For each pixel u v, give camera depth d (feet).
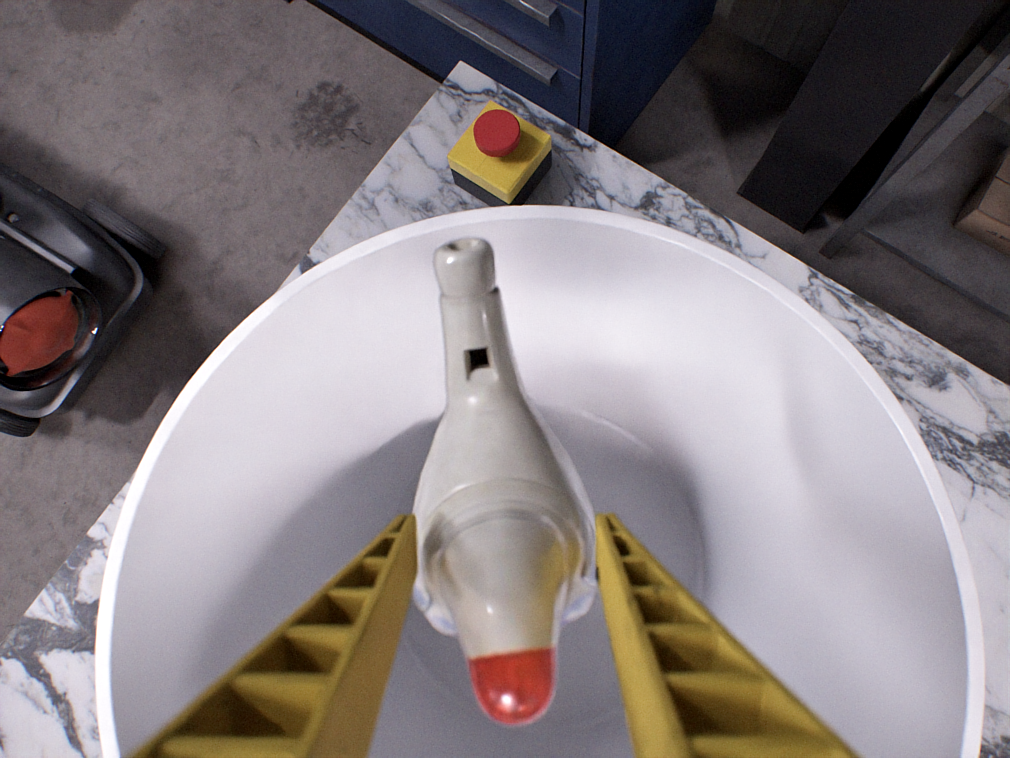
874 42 3.140
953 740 0.719
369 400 1.310
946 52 2.954
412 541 0.476
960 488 1.870
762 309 0.865
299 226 5.035
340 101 5.248
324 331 0.976
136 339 4.912
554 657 0.422
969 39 4.055
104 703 0.760
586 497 0.563
